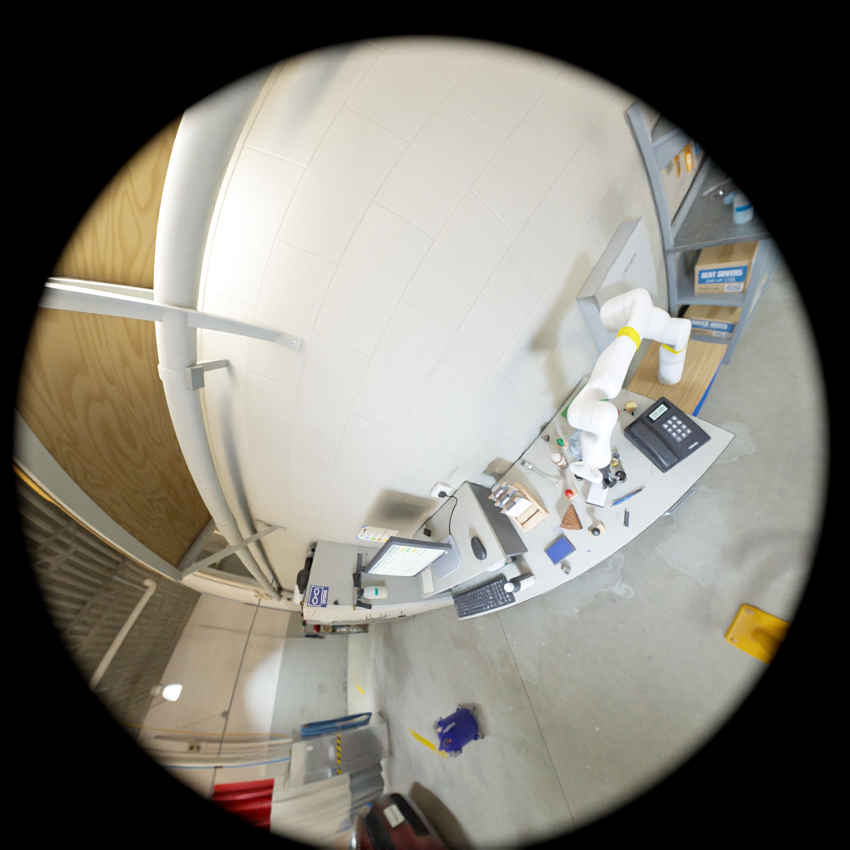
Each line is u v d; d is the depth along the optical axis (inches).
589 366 23.19
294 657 116.07
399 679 65.88
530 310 16.87
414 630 78.87
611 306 8.32
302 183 5.52
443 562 29.24
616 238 9.14
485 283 14.60
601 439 9.74
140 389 6.72
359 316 14.97
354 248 10.69
